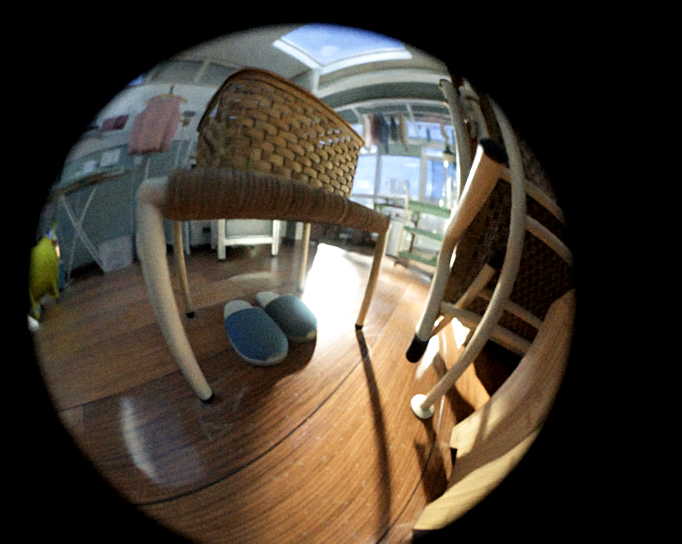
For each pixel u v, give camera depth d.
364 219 0.210
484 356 0.268
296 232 1.607
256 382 0.232
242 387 0.219
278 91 0.085
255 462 0.115
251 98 0.078
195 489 0.056
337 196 0.168
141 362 0.195
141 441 0.076
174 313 0.116
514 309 0.108
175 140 0.722
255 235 0.991
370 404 0.205
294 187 0.130
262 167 0.142
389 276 0.962
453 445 0.091
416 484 0.065
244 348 0.260
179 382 0.193
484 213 0.114
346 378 0.257
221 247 0.842
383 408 0.196
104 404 0.078
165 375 0.194
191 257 0.957
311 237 1.829
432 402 0.163
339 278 0.784
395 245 2.029
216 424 0.151
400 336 0.379
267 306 0.394
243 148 0.117
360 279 0.812
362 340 0.359
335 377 0.258
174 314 0.116
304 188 0.137
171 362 0.224
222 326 0.353
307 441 0.151
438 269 0.224
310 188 0.141
